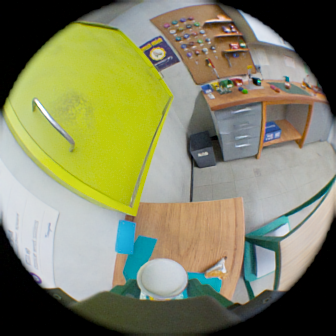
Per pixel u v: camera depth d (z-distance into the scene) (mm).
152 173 668
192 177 1420
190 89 1044
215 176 1278
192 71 817
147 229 323
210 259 173
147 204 394
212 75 798
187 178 1243
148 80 500
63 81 90
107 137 224
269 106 805
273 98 366
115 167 235
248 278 271
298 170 525
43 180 151
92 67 154
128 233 307
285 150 768
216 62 635
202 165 1409
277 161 815
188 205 308
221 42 371
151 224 329
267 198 724
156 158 741
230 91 642
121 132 267
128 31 330
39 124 69
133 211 242
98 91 194
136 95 348
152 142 388
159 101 574
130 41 329
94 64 157
